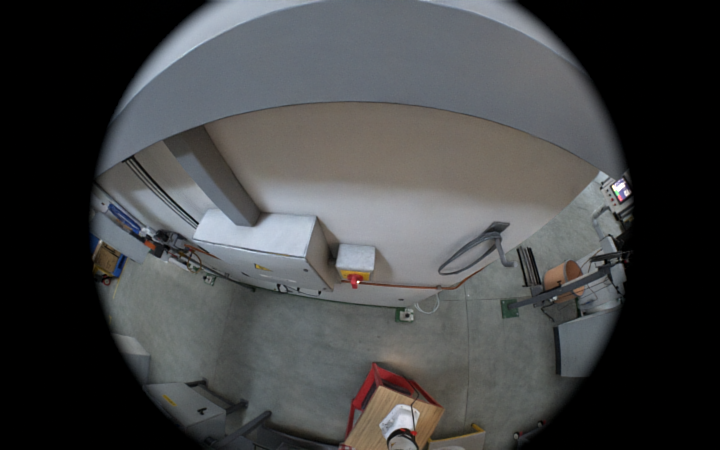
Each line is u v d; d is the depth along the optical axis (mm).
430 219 291
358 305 1477
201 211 356
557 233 1834
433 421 539
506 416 774
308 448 674
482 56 60
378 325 1396
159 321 1210
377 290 847
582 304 1106
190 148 148
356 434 522
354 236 374
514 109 80
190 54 55
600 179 2625
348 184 242
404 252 419
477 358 1164
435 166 197
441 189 228
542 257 1649
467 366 1137
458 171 197
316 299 1474
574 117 62
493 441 646
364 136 176
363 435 518
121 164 194
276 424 868
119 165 195
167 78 63
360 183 238
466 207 252
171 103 84
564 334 962
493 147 158
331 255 468
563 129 74
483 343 1231
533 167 163
